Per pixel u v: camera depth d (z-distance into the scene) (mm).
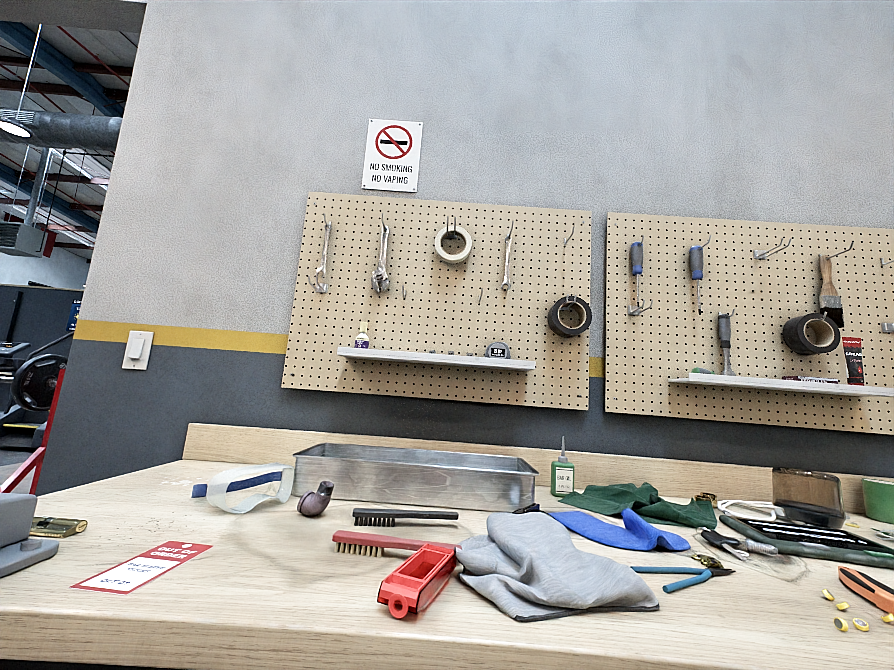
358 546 550
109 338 1155
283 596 431
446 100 1283
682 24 1327
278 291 1179
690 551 665
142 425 1115
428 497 800
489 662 376
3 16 1447
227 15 1333
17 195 12405
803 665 386
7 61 7384
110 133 6099
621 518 824
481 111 1276
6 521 475
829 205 1223
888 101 1279
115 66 7377
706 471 1075
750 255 1172
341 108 1278
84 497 716
